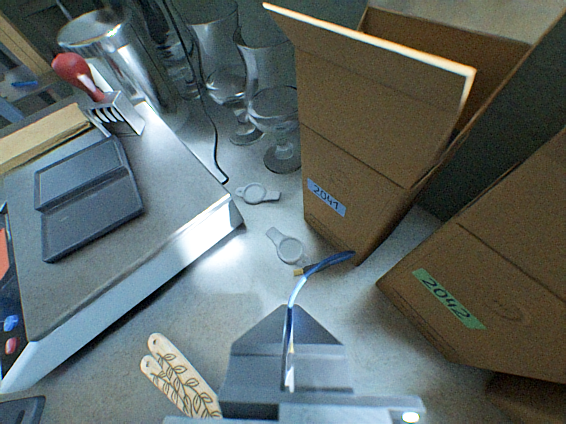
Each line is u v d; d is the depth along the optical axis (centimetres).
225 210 26.8
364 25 15.0
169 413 22.5
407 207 18.2
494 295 12.2
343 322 24.5
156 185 26.7
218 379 23.4
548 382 16.3
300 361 9.9
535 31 9.9
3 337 24.0
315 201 24.0
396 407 8.1
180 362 22.0
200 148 41.5
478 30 11.0
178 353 22.6
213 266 29.7
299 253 28.6
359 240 21.7
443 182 25.3
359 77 10.7
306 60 12.6
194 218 23.6
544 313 10.3
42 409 24.0
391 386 21.3
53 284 21.9
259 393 8.6
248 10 34.1
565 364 10.9
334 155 16.1
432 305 18.0
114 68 33.1
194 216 23.7
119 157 28.3
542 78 14.8
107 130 31.3
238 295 27.4
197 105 48.5
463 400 20.2
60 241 24.0
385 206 15.2
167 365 21.9
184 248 26.3
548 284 9.5
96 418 23.1
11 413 23.4
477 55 11.6
